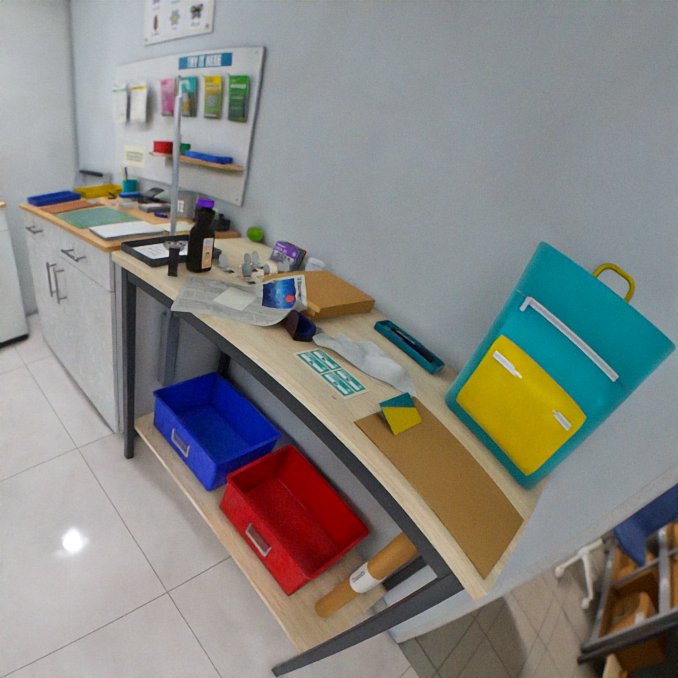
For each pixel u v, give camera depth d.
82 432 1.716
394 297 0.703
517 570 0.659
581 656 1.037
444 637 1.200
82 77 1.049
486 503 0.442
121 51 0.784
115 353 1.249
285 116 0.597
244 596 1.313
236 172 0.858
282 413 1.328
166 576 1.353
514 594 1.278
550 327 0.302
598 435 0.369
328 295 0.693
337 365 0.596
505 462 0.483
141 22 0.616
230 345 0.697
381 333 0.686
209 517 1.247
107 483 1.563
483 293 0.489
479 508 0.436
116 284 1.015
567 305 0.259
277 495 1.294
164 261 0.796
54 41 0.872
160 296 0.824
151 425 1.466
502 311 0.376
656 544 0.992
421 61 0.252
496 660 1.124
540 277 0.277
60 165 1.548
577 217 0.226
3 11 0.650
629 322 0.181
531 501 0.454
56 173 1.583
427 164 0.414
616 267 0.184
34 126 1.278
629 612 0.896
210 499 1.285
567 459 0.456
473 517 0.427
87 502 1.513
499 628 1.197
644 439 0.275
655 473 0.268
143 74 0.805
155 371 1.418
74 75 1.075
